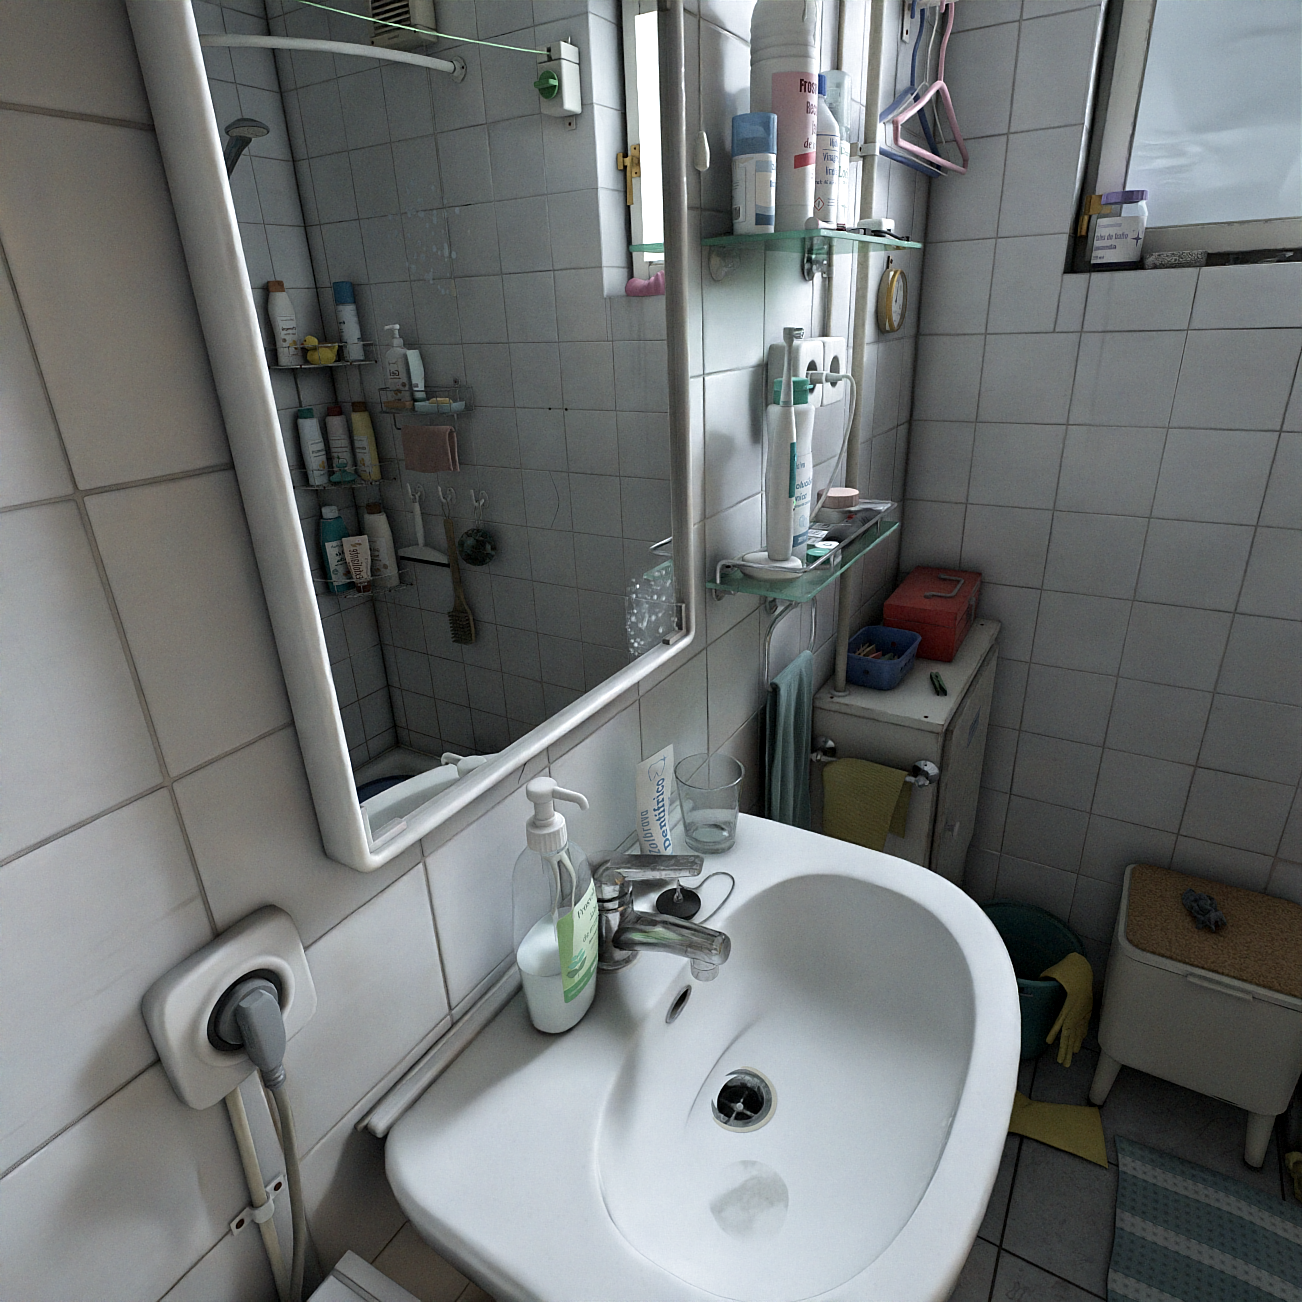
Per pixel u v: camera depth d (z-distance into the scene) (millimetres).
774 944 838
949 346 1483
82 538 373
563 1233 524
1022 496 1508
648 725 869
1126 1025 1458
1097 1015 1759
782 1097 731
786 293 982
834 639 1385
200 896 455
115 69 353
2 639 353
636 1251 515
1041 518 1504
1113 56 1317
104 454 375
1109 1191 1416
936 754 1256
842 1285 493
